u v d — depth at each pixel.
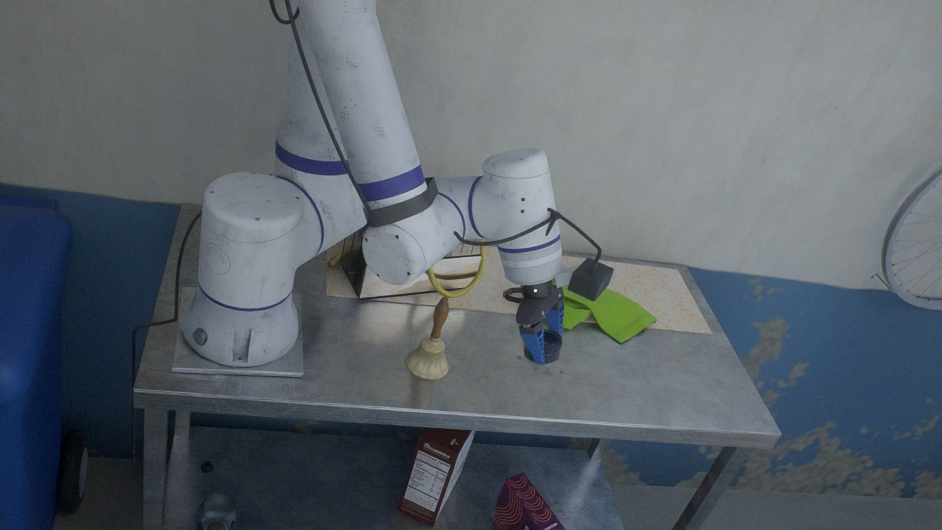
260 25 1.539
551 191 1.235
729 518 2.553
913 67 1.780
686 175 1.876
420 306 1.646
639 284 1.901
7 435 1.363
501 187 1.207
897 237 2.078
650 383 1.624
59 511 2.032
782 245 2.043
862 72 1.771
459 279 1.695
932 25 1.724
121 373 2.014
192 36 1.535
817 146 1.875
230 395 1.339
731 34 1.677
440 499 1.959
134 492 2.127
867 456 2.641
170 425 2.144
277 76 1.605
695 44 1.680
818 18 1.680
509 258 1.251
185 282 1.535
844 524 2.651
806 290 2.149
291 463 2.075
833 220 2.016
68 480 1.924
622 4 1.607
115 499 2.097
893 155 1.919
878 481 2.738
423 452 1.901
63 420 2.084
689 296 1.911
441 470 1.909
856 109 1.827
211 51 1.557
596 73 1.691
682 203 1.923
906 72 1.786
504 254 1.257
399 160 1.134
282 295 1.361
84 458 2.017
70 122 1.606
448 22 1.584
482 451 2.263
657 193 1.896
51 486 1.840
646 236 1.969
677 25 1.649
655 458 2.499
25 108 1.576
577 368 1.607
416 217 1.160
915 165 1.945
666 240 1.985
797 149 1.872
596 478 2.283
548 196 1.225
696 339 1.783
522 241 1.227
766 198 1.947
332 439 2.170
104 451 2.171
